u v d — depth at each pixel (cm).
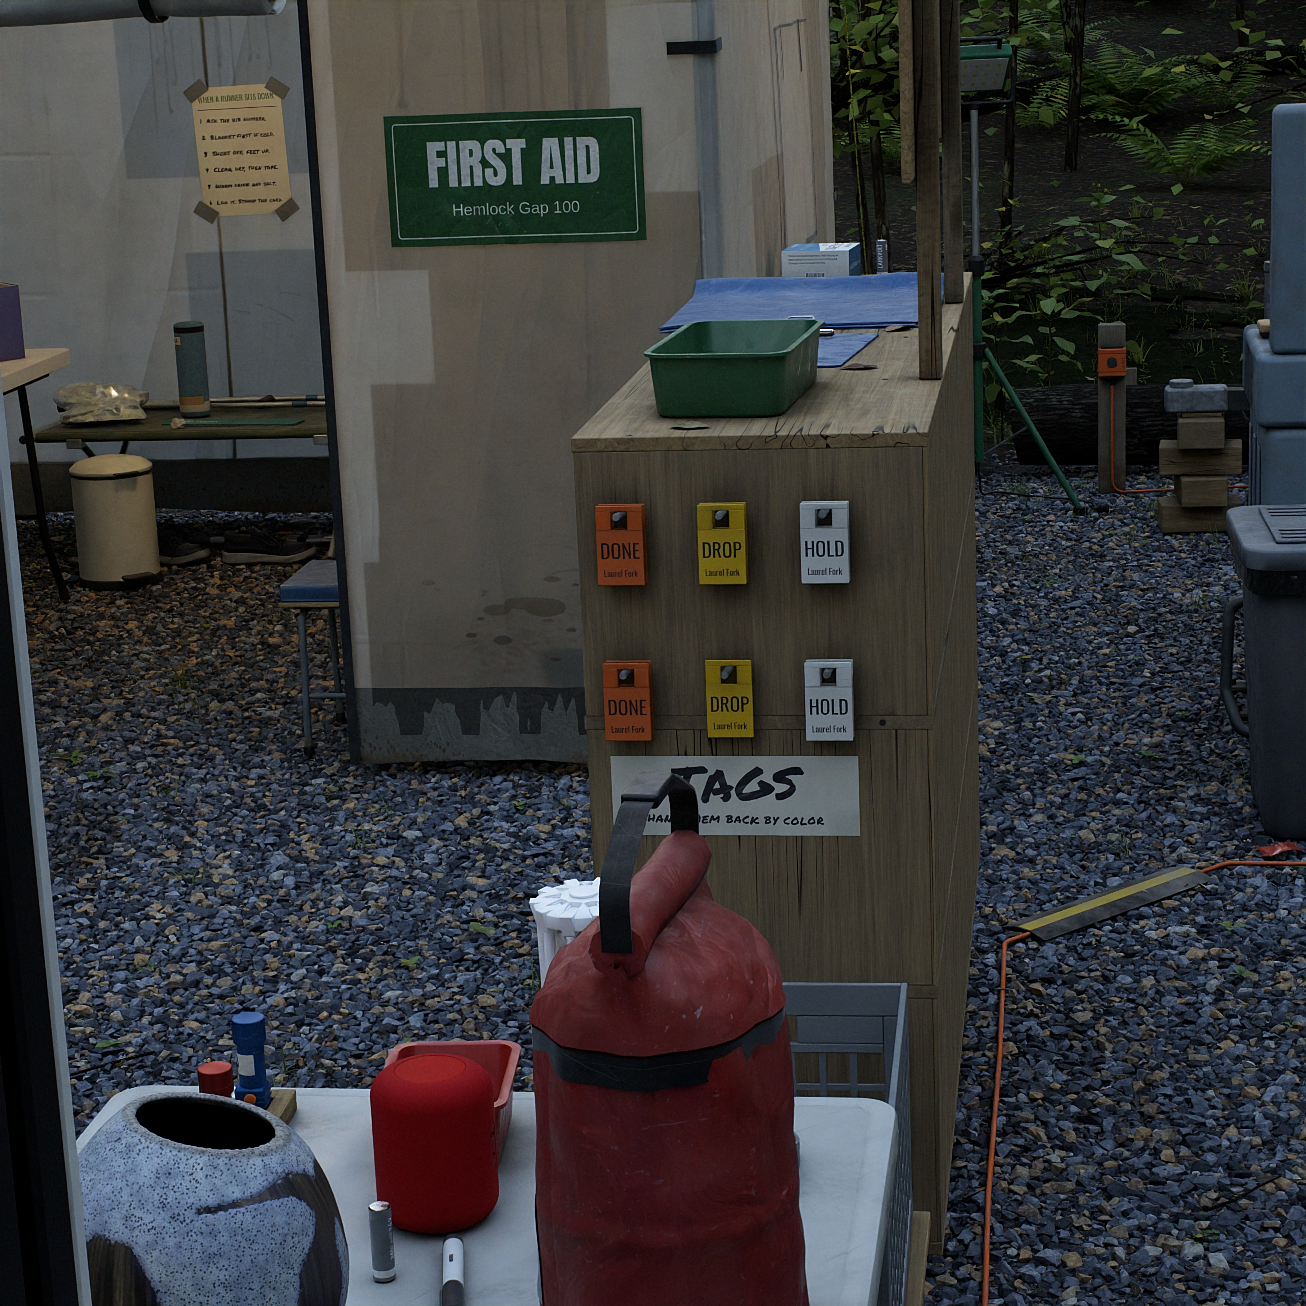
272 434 861.6
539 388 613.1
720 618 333.6
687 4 588.7
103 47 920.7
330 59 602.2
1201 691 684.9
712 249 600.7
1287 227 612.0
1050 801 601.4
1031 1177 419.6
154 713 704.6
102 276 940.2
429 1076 237.2
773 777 337.4
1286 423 622.1
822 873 339.5
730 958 205.5
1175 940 514.6
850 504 328.0
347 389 619.3
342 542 627.0
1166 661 712.7
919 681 332.0
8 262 942.6
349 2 598.7
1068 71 1736.9
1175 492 875.1
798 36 762.8
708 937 206.8
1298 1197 409.1
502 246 606.8
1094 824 585.4
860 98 1153.6
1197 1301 378.8
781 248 700.9
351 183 608.1
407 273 610.7
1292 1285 380.9
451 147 602.4
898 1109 303.0
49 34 921.2
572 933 245.3
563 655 626.9
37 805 56.2
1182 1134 431.3
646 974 198.3
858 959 341.6
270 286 934.0
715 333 368.2
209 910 553.2
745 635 333.7
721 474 329.3
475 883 564.1
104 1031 494.3
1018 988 495.8
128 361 946.1
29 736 55.8
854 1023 332.4
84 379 948.9
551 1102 204.2
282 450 945.2
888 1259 277.2
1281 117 606.7
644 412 347.2
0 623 54.4
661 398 341.2
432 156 603.1
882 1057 344.2
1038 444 900.4
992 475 973.2
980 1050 469.1
